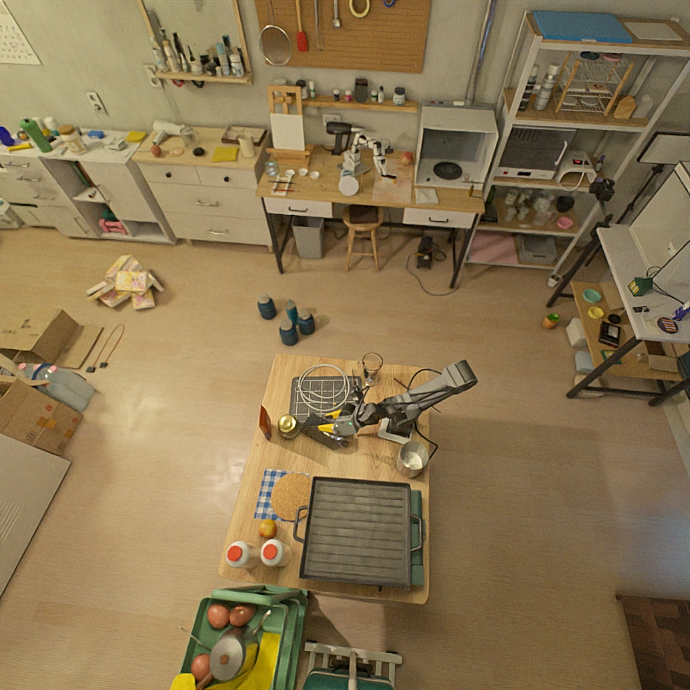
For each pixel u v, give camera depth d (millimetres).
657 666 1446
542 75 2084
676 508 1955
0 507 1687
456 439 2157
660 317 1736
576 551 1844
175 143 2434
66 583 1767
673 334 1682
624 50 1671
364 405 1208
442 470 2060
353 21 1963
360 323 2616
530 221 2580
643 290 1765
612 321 2261
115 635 1661
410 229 3087
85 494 1986
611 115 1971
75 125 2655
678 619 1373
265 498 1310
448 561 1820
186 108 2465
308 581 1176
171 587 1759
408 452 1398
